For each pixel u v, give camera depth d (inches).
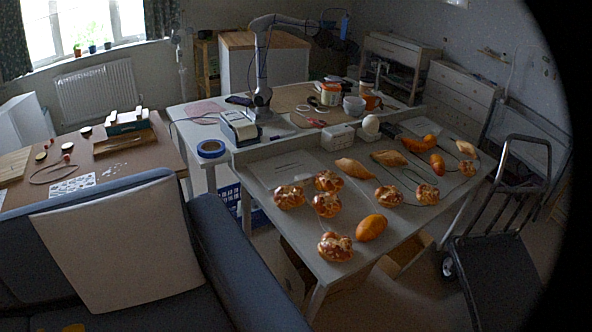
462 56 91.65
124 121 50.78
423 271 55.43
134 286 30.45
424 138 46.22
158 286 32.26
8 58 79.79
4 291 27.64
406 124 52.95
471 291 37.60
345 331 46.11
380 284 54.36
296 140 44.01
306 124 52.79
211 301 36.09
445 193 35.84
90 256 26.86
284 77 88.27
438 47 101.56
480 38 79.46
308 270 59.04
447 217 68.93
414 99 116.34
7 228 25.66
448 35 93.89
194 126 52.96
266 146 42.05
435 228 66.08
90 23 97.84
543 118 62.04
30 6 76.43
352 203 35.31
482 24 75.49
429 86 99.95
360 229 29.56
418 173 40.07
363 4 131.38
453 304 46.28
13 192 36.96
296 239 30.88
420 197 34.06
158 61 116.68
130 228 28.28
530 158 61.93
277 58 84.00
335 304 51.57
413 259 53.74
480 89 77.57
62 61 97.94
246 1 116.77
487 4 68.52
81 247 26.37
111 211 27.74
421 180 38.61
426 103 104.30
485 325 30.79
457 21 86.30
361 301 51.45
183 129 52.11
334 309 50.60
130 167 42.51
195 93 133.43
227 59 84.18
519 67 67.09
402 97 122.35
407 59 100.01
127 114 53.34
